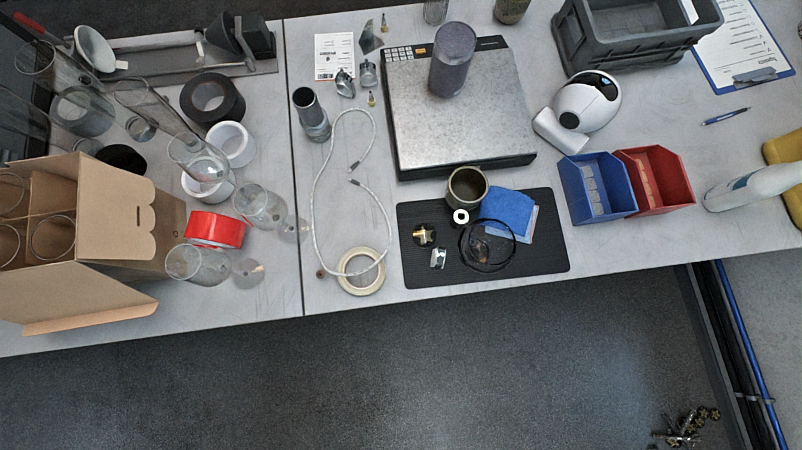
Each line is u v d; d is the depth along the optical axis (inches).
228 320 26.24
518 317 58.35
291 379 56.35
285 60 31.70
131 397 55.89
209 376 56.54
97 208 19.10
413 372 56.47
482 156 26.21
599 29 31.41
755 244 27.30
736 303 49.26
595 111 24.99
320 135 28.30
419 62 28.14
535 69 31.09
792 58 31.17
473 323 58.18
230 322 26.20
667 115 29.95
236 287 26.81
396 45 31.78
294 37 32.05
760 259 46.00
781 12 32.32
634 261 27.06
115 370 56.85
